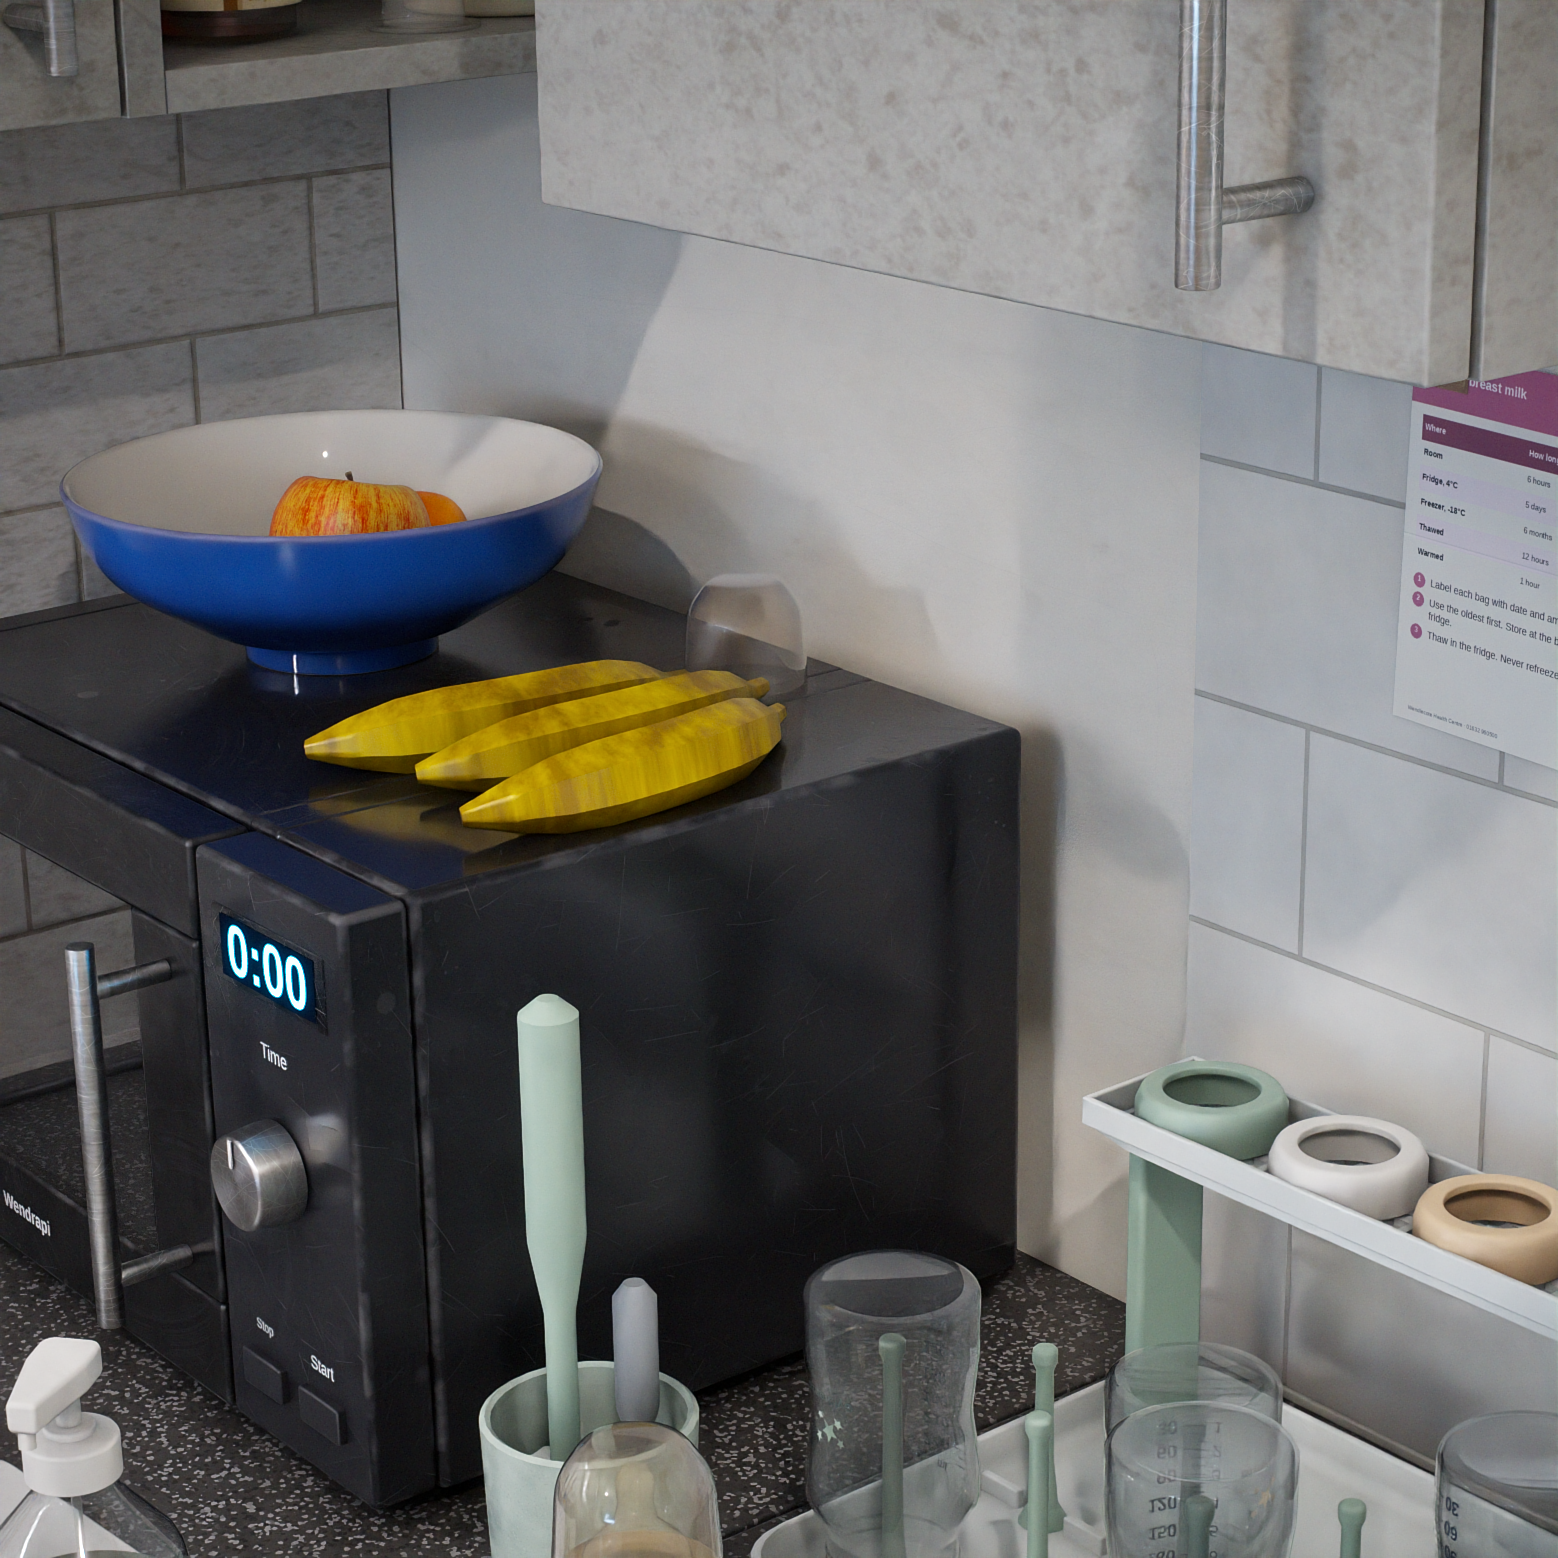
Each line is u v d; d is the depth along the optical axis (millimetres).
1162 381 1460
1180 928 1522
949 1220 1572
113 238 1789
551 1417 1275
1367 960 1423
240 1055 1413
